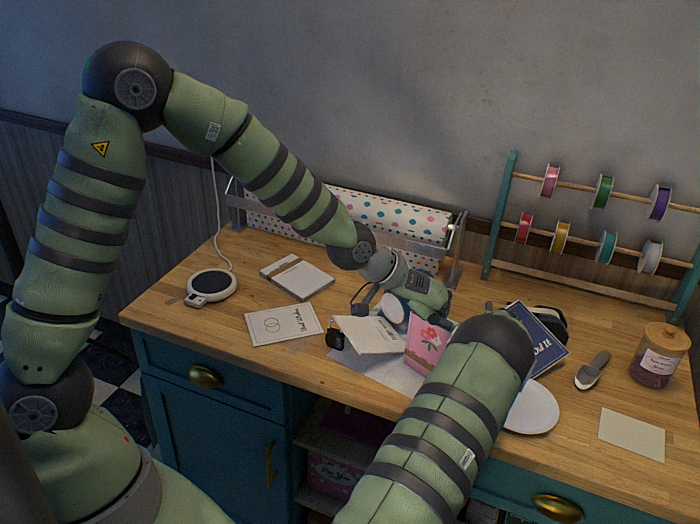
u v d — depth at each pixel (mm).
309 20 1404
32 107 1975
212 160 1650
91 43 1719
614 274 1434
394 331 1293
